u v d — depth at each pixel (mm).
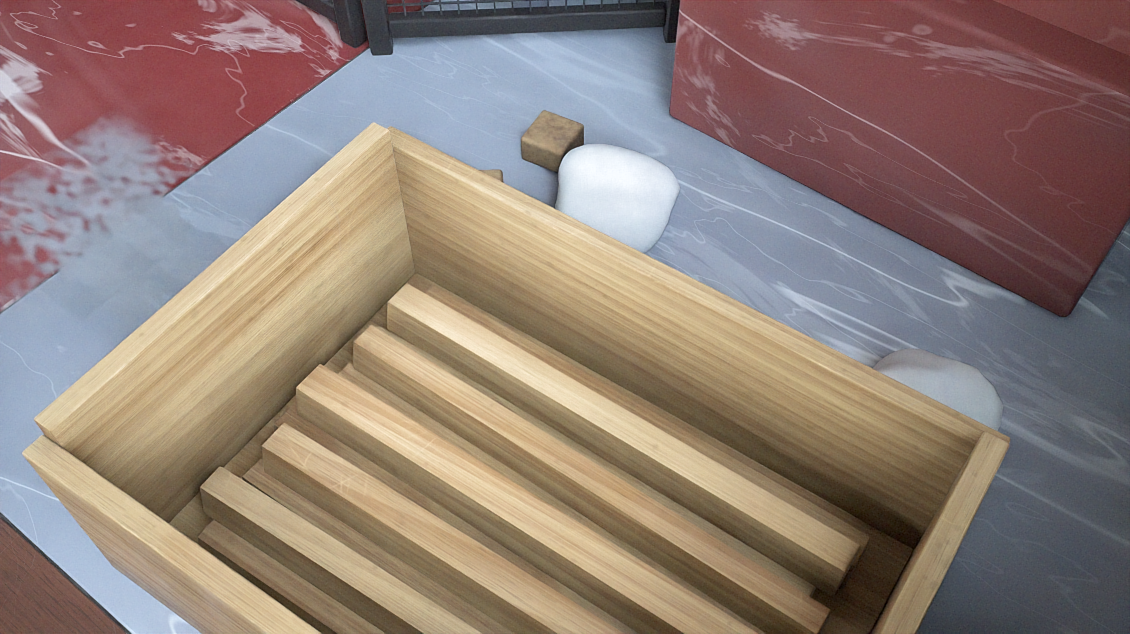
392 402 503
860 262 589
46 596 474
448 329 507
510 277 520
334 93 668
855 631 457
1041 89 485
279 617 365
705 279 582
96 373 412
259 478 479
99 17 710
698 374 483
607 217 572
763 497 456
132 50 691
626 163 576
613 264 463
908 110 538
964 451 414
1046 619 470
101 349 553
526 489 477
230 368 472
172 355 435
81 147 639
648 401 525
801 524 449
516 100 665
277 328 488
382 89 671
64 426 401
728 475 462
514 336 526
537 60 688
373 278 539
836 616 461
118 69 680
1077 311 570
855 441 450
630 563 438
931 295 576
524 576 434
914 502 455
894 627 354
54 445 404
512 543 455
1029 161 514
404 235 545
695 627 422
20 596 475
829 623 459
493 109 661
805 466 484
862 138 569
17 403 533
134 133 646
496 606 435
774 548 453
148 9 715
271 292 472
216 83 673
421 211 526
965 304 572
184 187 620
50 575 480
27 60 684
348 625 440
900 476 448
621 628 439
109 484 395
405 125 652
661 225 579
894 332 561
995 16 493
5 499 502
